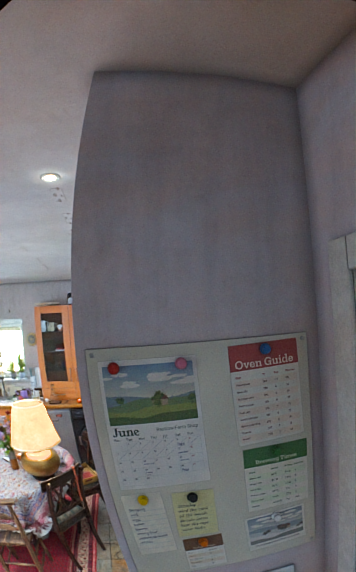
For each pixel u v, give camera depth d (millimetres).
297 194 779
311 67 705
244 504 682
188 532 625
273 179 757
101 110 604
